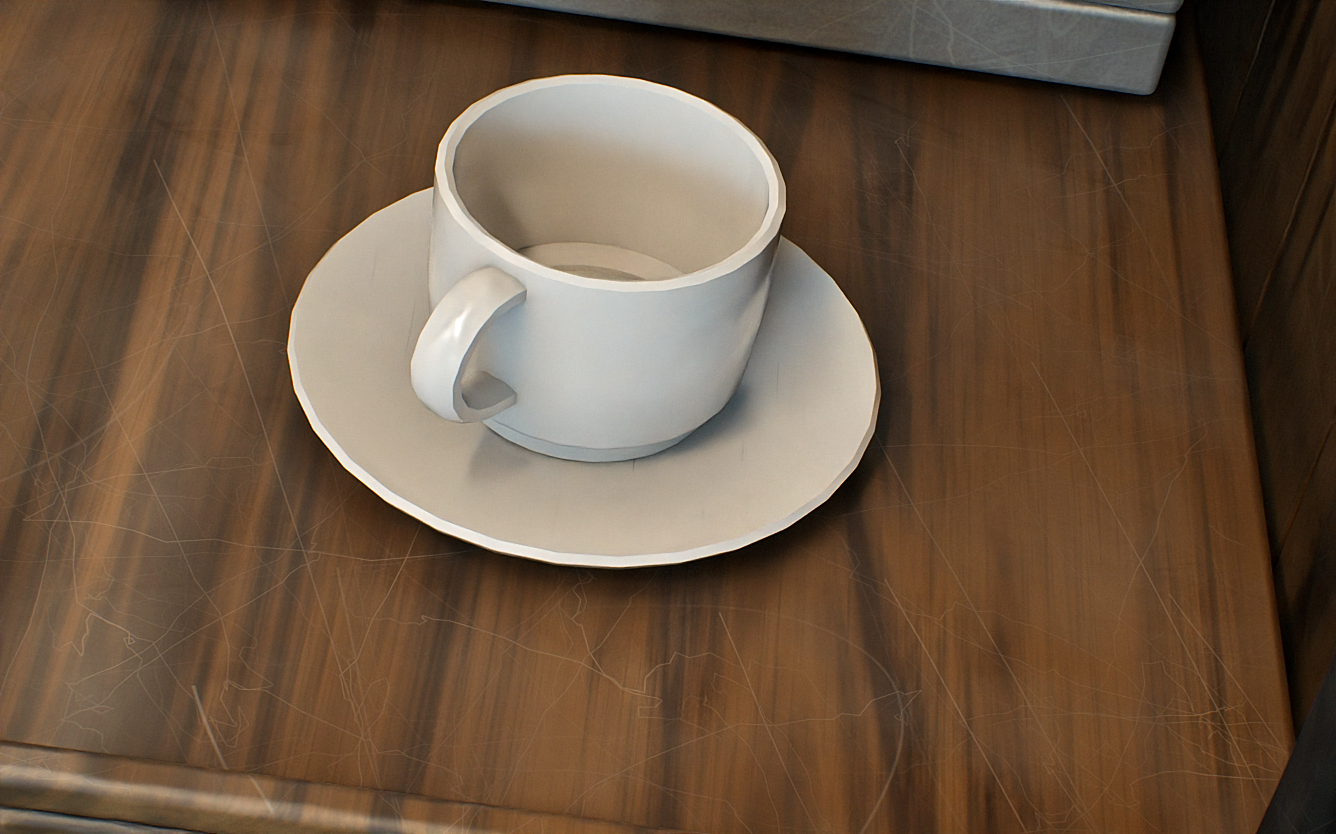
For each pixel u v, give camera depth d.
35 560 0.609
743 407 0.667
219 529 0.624
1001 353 0.708
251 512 0.629
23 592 0.602
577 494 0.634
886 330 0.709
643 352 0.612
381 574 0.620
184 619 0.602
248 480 0.637
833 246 0.732
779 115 0.775
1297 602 0.725
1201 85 0.815
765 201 0.638
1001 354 0.707
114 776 0.552
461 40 0.782
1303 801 0.528
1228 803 0.601
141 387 0.656
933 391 0.693
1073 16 0.772
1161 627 0.639
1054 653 0.629
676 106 0.656
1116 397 0.700
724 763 0.591
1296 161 0.793
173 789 0.552
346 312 0.668
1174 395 0.704
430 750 0.583
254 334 0.676
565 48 0.786
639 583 0.628
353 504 0.636
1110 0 0.767
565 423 0.628
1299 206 0.782
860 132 0.773
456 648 0.606
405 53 0.774
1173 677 0.628
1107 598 0.644
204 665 0.593
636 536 0.621
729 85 0.783
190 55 0.760
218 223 0.706
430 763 0.580
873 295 0.719
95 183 0.712
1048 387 0.700
